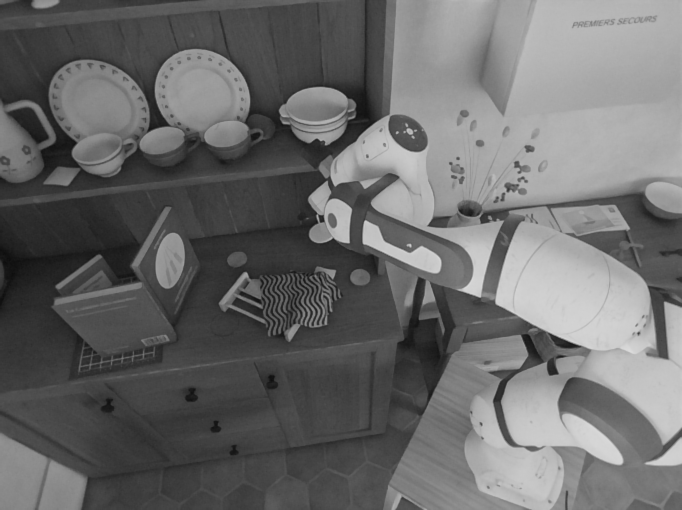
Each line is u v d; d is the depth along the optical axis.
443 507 0.975
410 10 0.944
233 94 0.977
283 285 1.179
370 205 0.607
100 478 1.705
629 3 0.837
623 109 1.233
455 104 1.142
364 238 0.611
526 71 0.918
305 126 0.925
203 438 1.485
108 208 1.200
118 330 1.022
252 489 1.672
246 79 0.980
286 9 0.881
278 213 1.308
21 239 1.239
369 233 0.601
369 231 0.600
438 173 1.318
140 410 1.246
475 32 1.002
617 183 1.469
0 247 1.223
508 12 0.914
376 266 1.245
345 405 1.445
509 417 0.715
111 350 1.075
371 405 1.485
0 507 1.265
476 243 0.517
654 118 1.275
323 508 1.626
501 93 0.993
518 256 0.493
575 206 1.476
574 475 1.010
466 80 1.093
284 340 1.113
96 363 1.079
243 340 1.115
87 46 0.877
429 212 0.684
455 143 1.240
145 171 0.961
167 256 1.068
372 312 1.160
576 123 1.248
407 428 1.805
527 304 0.487
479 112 1.172
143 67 0.926
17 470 1.354
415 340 1.839
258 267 1.263
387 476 1.691
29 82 0.914
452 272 0.524
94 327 0.993
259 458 1.742
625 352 0.461
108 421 1.279
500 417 0.718
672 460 0.501
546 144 1.292
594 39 0.884
